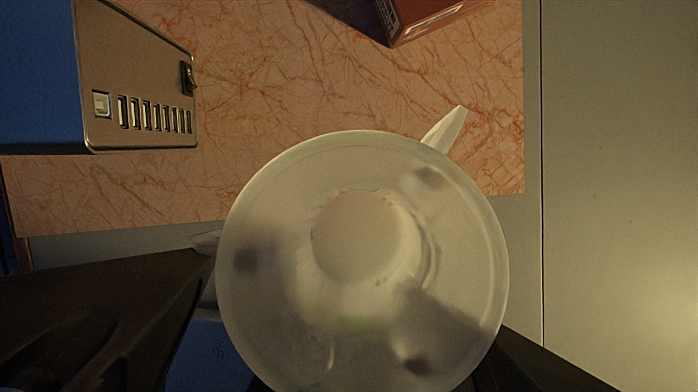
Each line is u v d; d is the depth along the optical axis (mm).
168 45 221
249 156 271
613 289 299
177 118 233
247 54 261
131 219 274
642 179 287
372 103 269
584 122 279
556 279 295
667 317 304
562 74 273
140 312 59
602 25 270
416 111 271
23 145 145
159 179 271
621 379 310
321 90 267
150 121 200
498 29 265
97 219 273
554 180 284
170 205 274
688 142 284
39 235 273
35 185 268
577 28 269
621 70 275
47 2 137
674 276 299
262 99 266
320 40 262
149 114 199
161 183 271
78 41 143
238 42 260
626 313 302
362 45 263
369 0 259
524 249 291
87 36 148
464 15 255
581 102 277
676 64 276
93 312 56
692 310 304
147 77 196
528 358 82
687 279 300
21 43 139
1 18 138
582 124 279
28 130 143
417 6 213
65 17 138
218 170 272
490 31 265
